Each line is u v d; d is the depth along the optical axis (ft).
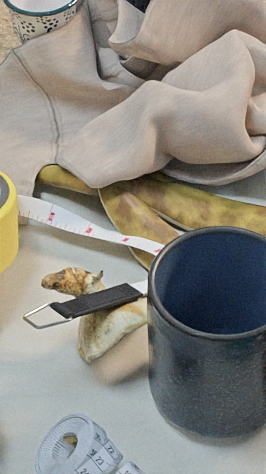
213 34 2.998
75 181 2.870
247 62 2.874
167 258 2.440
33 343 2.697
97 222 2.906
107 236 2.813
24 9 3.077
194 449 2.528
